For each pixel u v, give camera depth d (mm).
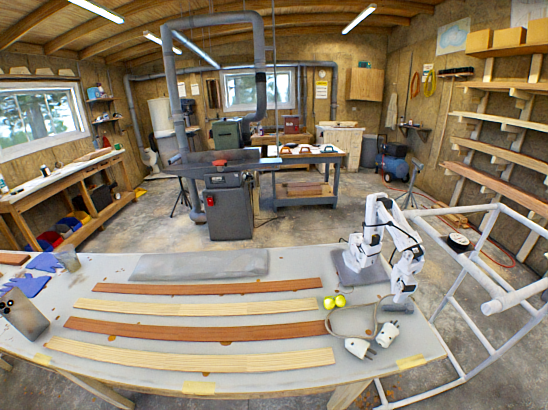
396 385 833
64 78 1790
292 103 3864
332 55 3469
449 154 2414
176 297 521
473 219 2096
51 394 643
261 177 3780
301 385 331
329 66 3568
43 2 867
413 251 386
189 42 1869
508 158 1378
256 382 337
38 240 1461
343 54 3466
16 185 1352
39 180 1397
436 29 2146
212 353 388
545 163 1088
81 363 318
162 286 548
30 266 561
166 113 3381
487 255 1592
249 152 1872
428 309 1217
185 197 2586
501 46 1215
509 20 1175
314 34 3266
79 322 406
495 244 1718
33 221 1547
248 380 340
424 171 2963
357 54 3472
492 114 1684
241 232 2015
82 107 2198
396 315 453
